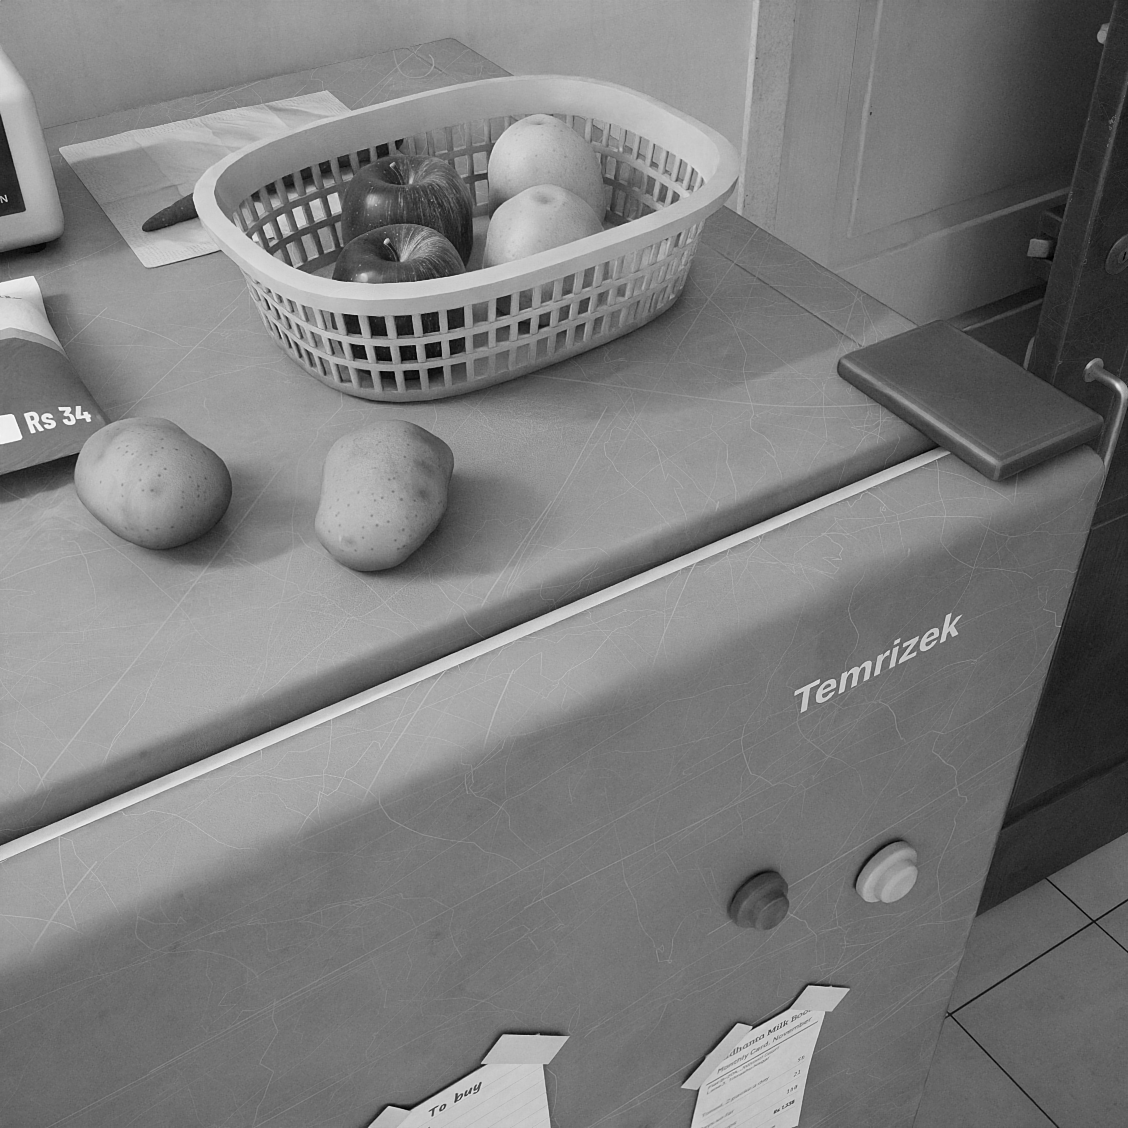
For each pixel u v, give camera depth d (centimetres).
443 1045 62.3
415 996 59.0
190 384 70.6
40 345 67.4
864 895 75.4
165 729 52.8
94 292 77.7
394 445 58.7
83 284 78.4
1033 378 68.2
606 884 62.3
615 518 62.2
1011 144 160.1
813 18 133.9
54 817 51.5
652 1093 76.8
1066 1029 204.5
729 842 66.2
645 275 71.2
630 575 61.8
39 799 50.8
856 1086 93.3
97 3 97.4
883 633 63.4
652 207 79.7
